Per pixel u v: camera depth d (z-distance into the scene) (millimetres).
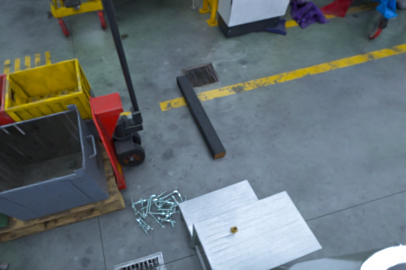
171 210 1200
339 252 1103
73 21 2035
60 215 1083
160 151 1396
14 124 939
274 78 1631
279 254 681
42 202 948
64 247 1162
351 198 1220
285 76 1636
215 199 1005
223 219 733
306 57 1716
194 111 1441
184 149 1396
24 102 1095
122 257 1130
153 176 1322
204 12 2010
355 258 382
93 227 1202
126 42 1876
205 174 1315
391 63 1655
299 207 1208
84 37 1926
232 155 1364
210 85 1627
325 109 1491
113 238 1173
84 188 942
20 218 1024
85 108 1036
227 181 1290
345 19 1901
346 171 1290
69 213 1090
